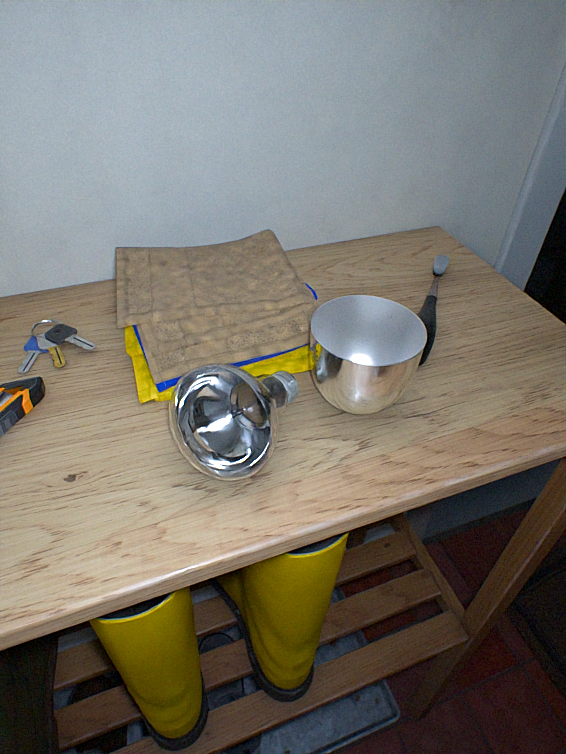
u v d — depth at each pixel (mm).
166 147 476
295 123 506
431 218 645
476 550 1275
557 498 517
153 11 408
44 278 513
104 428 386
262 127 497
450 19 496
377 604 762
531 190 654
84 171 464
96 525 327
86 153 455
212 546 319
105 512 334
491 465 374
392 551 826
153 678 461
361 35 476
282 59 464
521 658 1094
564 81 574
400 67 508
